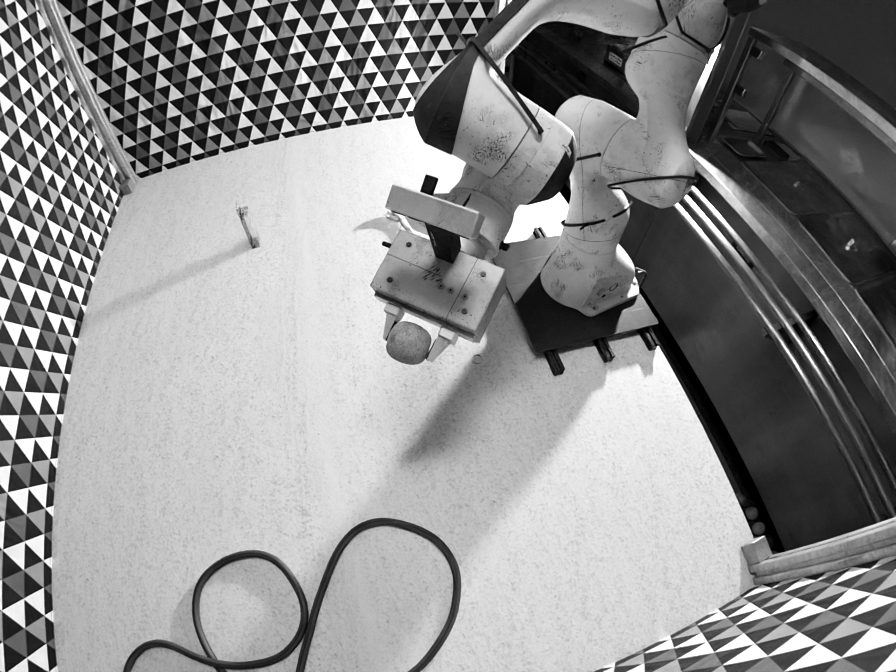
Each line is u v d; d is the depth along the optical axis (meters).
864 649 0.206
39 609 0.480
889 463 0.871
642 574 0.612
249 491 0.667
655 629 0.564
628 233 1.989
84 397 0.738
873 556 0.357
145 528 0.616
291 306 0.869
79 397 0.737
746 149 1.388
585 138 0.589
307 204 1.045
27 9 0.522
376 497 0.674
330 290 0.893
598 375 0.804
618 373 0.808
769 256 1.219
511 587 0.605
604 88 1.775
